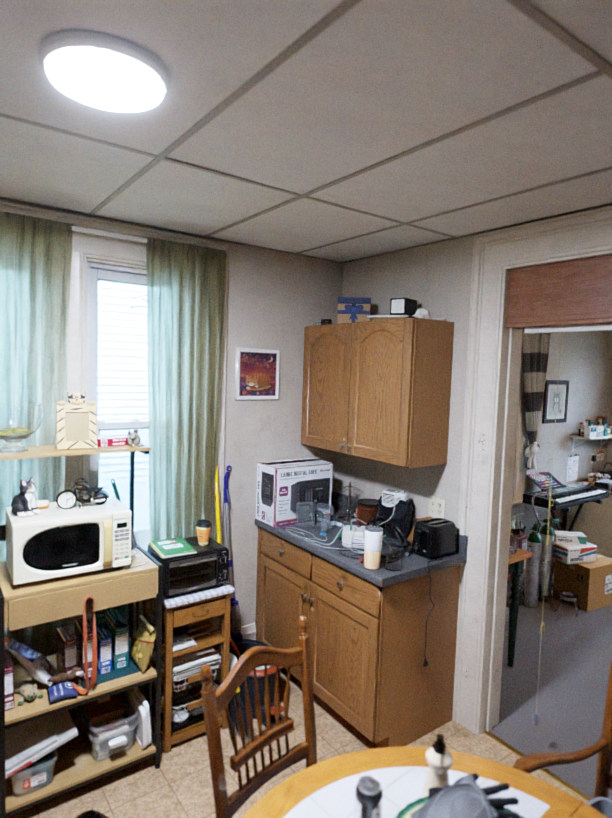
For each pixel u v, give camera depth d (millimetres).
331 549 2785
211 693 1508
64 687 2207
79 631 2347
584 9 1043
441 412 2831
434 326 2747
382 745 2608
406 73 1289
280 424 3369
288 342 3358
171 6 1074
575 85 1306
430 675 2717
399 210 2373
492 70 1263
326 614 2777
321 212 2445
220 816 1495
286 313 3332
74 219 2544
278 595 3148
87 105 1498
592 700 3072
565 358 5336
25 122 1611
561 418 5344
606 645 3712
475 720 2748
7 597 2025
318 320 3483
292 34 1148
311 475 3248
